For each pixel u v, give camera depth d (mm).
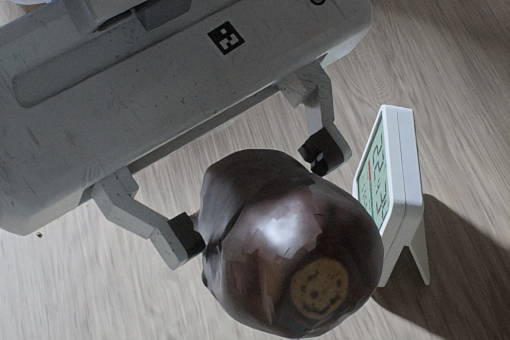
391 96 759
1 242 699
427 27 802
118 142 433
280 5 478
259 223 375
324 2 485
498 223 681
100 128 433
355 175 696
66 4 406
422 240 659
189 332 645
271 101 764
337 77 775
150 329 648
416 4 819
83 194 452
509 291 648
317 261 358
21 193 414
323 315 363
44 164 421
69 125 430
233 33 466
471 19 805
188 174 725
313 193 378
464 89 759
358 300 370
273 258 363
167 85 448
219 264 403
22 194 414
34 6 804
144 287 668
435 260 666
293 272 358
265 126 749
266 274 365
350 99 760
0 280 679
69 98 434
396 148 615
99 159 428
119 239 694
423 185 705
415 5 819
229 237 387
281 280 360
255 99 491
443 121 740
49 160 422
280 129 746
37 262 686
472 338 629
